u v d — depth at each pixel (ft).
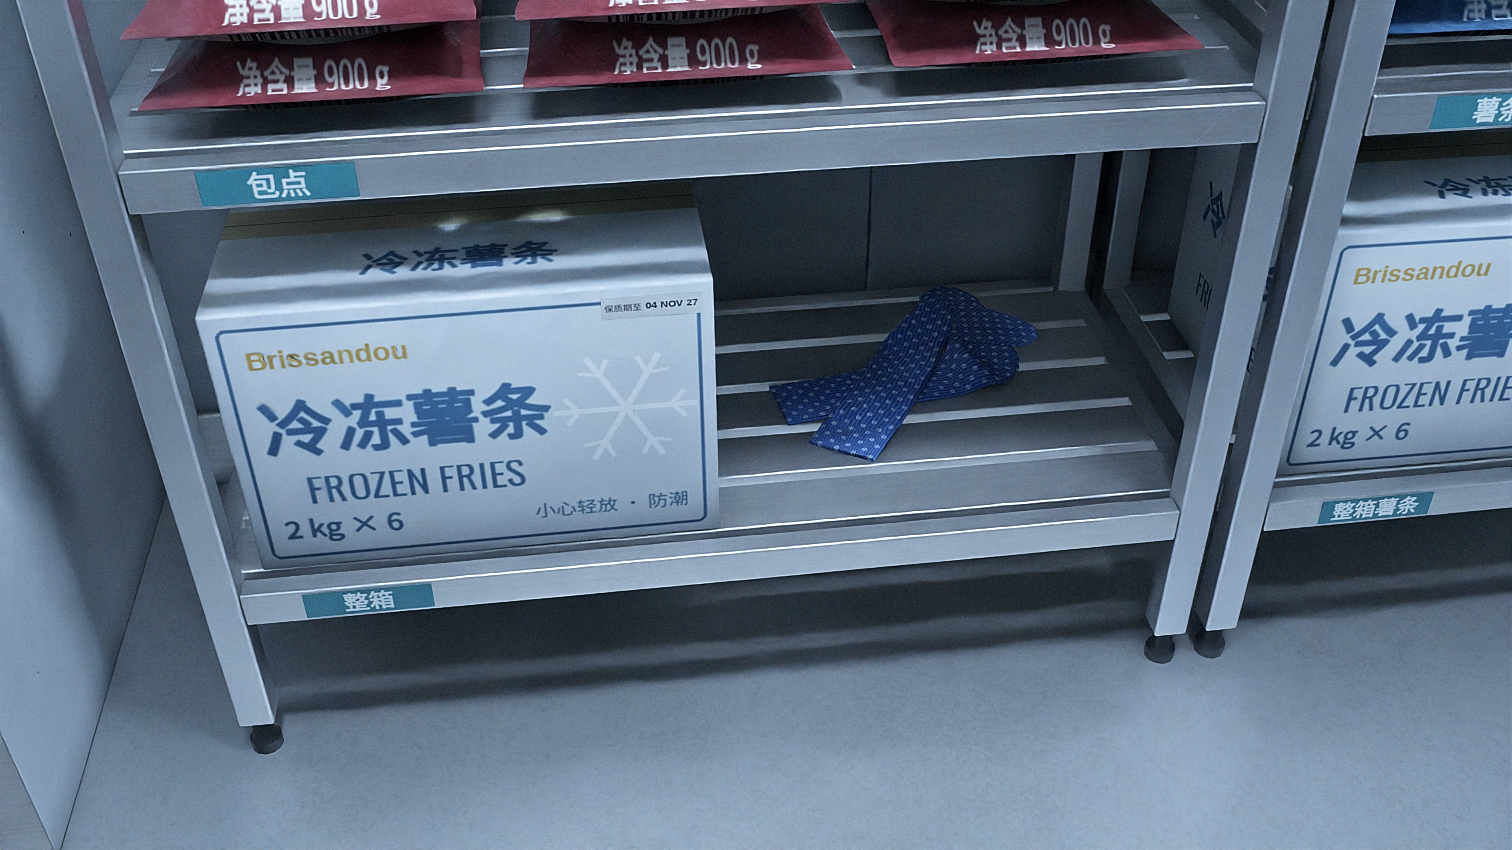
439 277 3.854
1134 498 4.492
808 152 3.549
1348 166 3.773
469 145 3.448
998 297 5.387
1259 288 3.963
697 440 4.141
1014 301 5.364
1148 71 3.774
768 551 4.286
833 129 3.523
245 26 3.335
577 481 4.169
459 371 3.900
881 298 5.390
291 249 3.975
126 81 3.759
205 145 3.450
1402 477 4.539
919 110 3.594
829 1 3.441
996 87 3.695
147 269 3.536
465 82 3.493
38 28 3.133
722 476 4.550
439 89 3.461
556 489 4.175
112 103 3.651
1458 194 4.211
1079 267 5.378
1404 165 4.358
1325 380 4.334
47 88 3.212
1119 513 4.406
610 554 4.267
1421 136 4.516
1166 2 4.165
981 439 4.697
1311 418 4.414
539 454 4.095
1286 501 4.450
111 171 3.344
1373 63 3.607
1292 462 4.510
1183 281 5.110
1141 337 5.176
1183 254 5.091
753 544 4.300
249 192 3.417
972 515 4.445
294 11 3.367
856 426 4.730
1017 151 3.622
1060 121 3.589
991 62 3.695
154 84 3.734
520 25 4.038
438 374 3.897
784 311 5.314
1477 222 4.078
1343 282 4.132
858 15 4.087
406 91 3.453
